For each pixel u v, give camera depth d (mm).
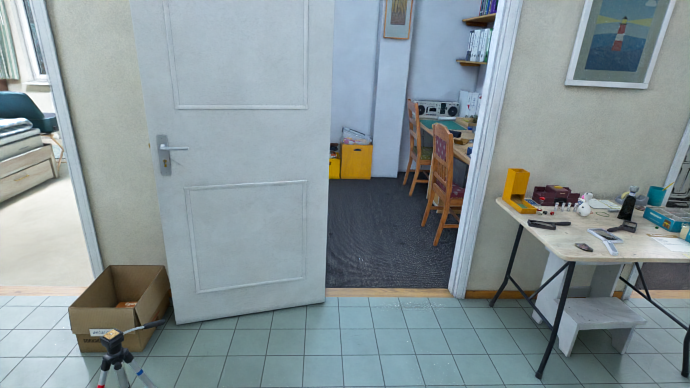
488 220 2308
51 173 4160
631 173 2244
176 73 1677
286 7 1712
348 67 4563
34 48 5497
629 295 2568
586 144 2160
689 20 1941
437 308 2393
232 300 2185
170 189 1853
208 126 1799
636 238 1783
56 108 1929
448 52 4563
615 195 2292
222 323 2175
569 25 1918
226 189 1936
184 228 1945
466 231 2330
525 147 2147
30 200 3655
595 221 1950
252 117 1844
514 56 1959
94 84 1898
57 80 1870
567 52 1967
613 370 1979
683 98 2092
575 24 1918
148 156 2047
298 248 2189
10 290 2365
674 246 1721
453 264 2505
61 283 2456
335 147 4632
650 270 2956
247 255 2108
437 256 3007
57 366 1839
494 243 2371
